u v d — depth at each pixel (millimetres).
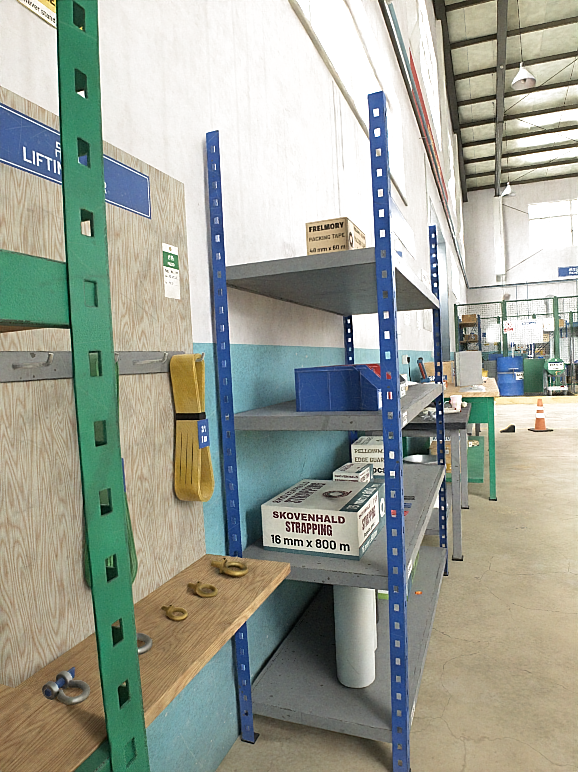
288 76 2059
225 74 1537
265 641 1700
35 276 309
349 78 3469
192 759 1260
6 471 779
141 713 385
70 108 334
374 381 1509
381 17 4282
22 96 836
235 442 1542
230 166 1556
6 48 803
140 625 961
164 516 1165
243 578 1162
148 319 1130
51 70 895
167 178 1209
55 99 905
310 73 2338
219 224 1383
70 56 333
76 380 336
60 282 328
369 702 1427
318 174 2404
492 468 3822
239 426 1407
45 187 862
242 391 1596
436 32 11182
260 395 1721
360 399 1376
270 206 1845
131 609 380
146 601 1063
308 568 1361
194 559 1277
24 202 821
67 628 880
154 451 1138
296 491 1643
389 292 1227
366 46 4034
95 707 719
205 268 1403
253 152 1718
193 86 1360
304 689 1503
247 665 1450
